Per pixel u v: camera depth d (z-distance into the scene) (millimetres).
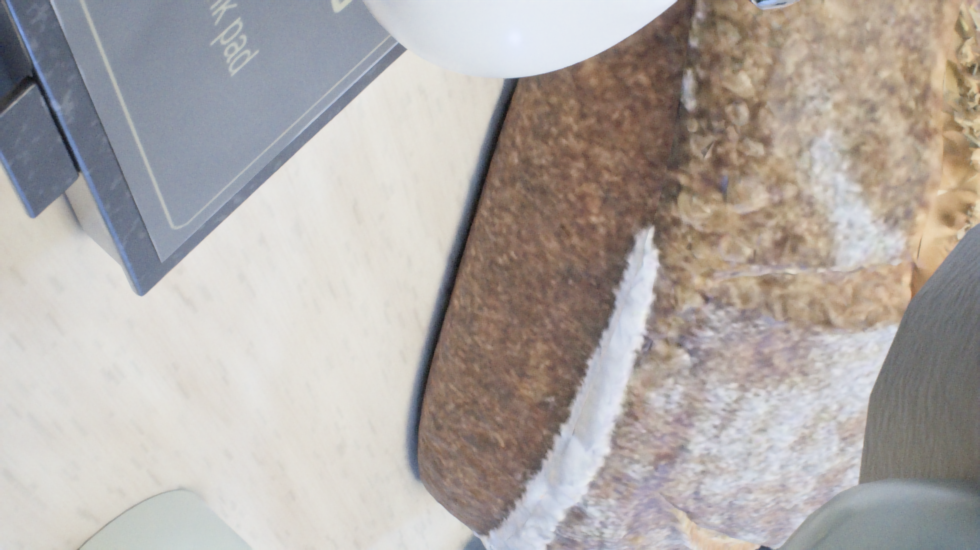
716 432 482
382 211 448
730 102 424
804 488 504
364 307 473
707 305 452
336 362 481
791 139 427
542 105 447
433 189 460
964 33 431
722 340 459
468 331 497
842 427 484
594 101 439
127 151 320
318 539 547
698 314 455
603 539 523
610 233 454
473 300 491
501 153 461
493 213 471
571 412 494
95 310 380
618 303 464
